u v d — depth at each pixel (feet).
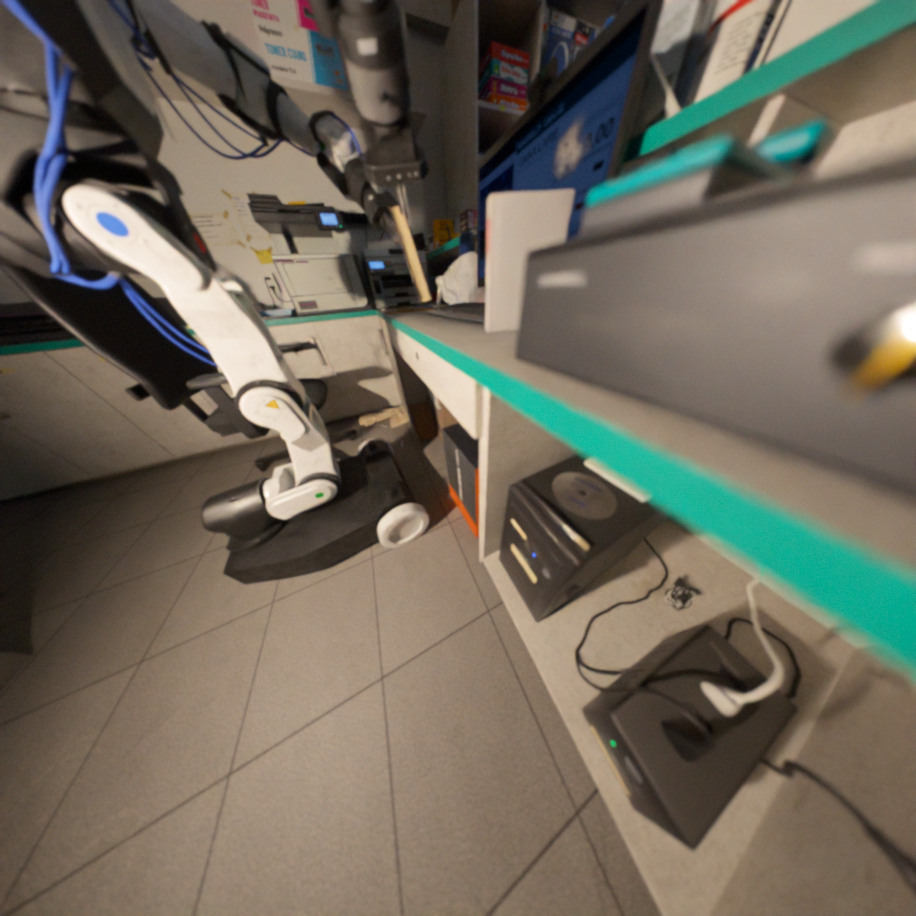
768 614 1.797
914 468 0.225
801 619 1.759
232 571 2.104
